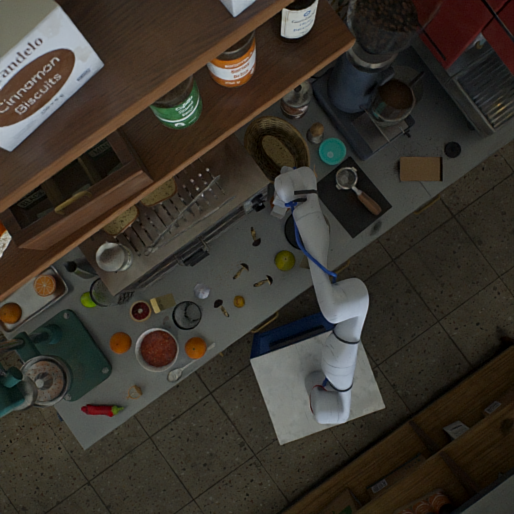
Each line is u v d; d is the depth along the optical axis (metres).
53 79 0.537
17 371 1.069
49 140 0.589
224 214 1.162
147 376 1.475
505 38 1.074
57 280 1.485
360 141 1.435
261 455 2.350
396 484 1.839
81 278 1.488
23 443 2.372
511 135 1.479
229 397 2.362
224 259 1.482
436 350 2.352
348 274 2.371
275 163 1.454
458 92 1.369
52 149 0.588
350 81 1.256
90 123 0.589
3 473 2.369
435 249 2.367
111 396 1.475
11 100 0.513
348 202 1.475
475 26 1.133
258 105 0.919
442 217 2.372
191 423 2.361
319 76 1.495
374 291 2.366
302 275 1.476
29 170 0.588
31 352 1.267
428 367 2.350
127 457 2.361
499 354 2.242
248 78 0.907
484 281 2.358
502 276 2.357
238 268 1.481
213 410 2.361
